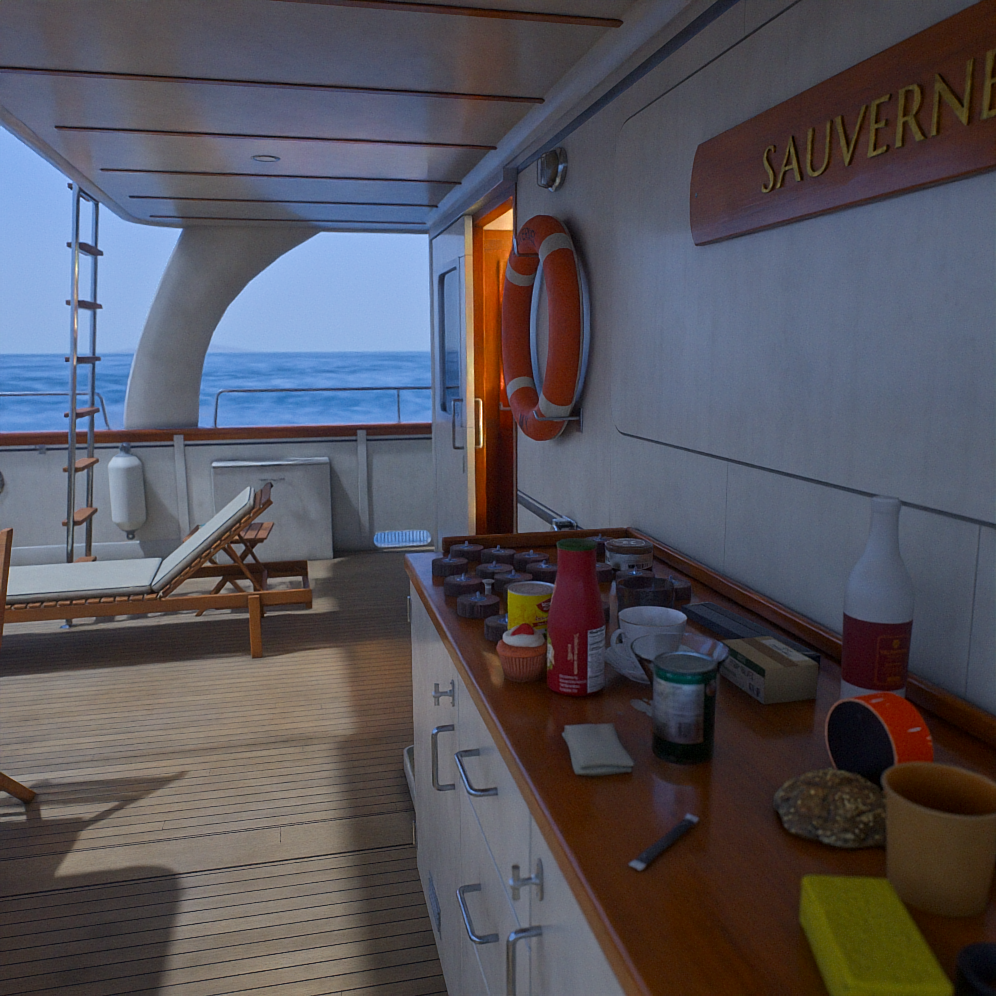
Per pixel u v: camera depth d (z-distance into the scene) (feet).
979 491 3.447
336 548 19.849
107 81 7.894
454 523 14.480
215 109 8.827
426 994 6.192
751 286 5.080
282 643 13.669
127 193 13.441
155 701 11.428
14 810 8.724
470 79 7.907
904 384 3.843
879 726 2.940
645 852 2.660
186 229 16.875
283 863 7.789
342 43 6.961
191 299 17.601
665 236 6.207
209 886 7.461
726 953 2.246
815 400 4.506
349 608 15.507
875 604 3.503
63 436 18.163
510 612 4.429
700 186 5.534
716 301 5.506
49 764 9.696
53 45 6.962
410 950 6.647
